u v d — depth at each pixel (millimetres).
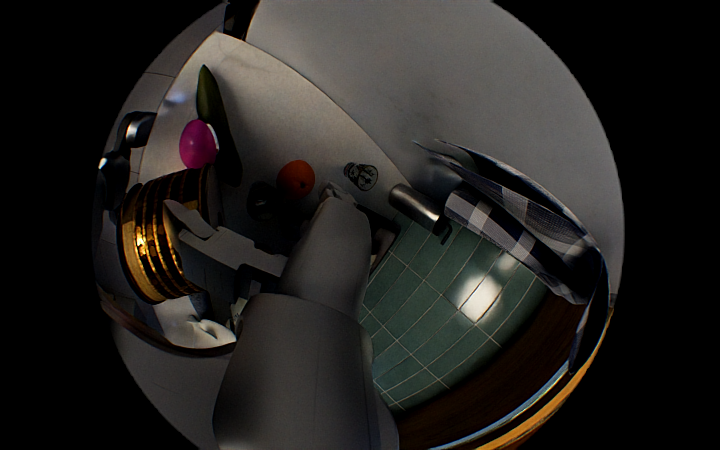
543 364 72
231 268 52
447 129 130
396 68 85
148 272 50
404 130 190
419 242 449
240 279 61
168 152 87
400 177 420
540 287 214
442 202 417
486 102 65
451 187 274
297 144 212
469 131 109
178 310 174
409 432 190
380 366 431
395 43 58
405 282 452
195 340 196
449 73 63
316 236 68
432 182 324
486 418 80
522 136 63
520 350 168
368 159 316
